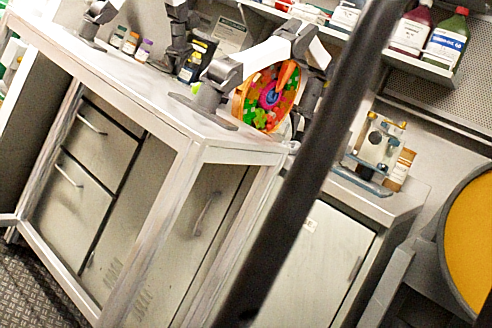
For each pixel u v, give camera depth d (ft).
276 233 1.032
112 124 5.274
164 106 3.198
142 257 2.720
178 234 4.268
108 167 5.096
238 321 1.015
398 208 3.518
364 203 3.326
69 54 3.786
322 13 5.320
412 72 4.846
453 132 4.706
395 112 5.170
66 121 5.559
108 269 4.611
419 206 4.137
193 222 4.216
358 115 5.220
